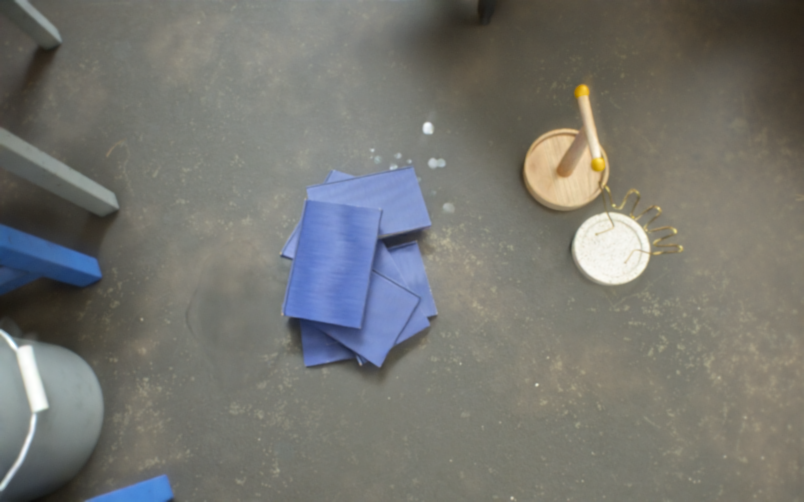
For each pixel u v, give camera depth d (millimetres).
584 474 831
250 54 1034
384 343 853
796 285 872
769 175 915
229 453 874
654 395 850
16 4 955
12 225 989
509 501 830
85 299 948
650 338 869
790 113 936
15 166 764
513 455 844
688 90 958
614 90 968
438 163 959
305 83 1013
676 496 816
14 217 992
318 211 862
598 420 847
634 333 873
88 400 867
